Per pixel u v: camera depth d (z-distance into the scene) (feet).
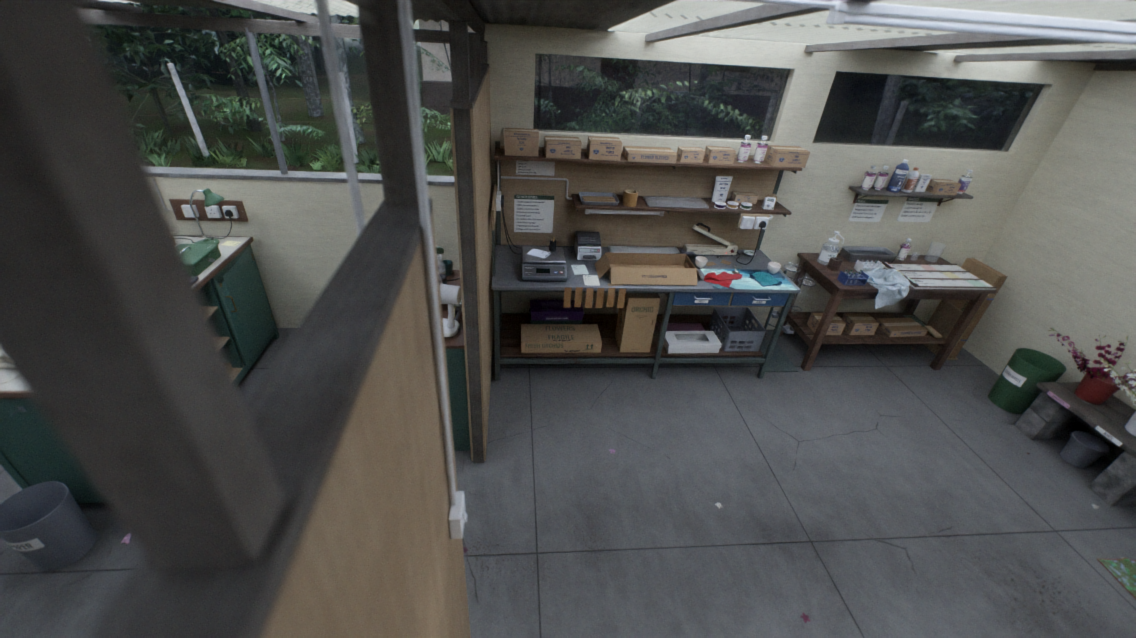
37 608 7.116
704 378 12.583
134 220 0.706
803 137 11.593
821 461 10.407
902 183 11.977
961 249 13.700
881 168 12.177
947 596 8.054
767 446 10.688
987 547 8.872
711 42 10.316
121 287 0.683
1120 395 10.745
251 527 1.031
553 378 12.238
